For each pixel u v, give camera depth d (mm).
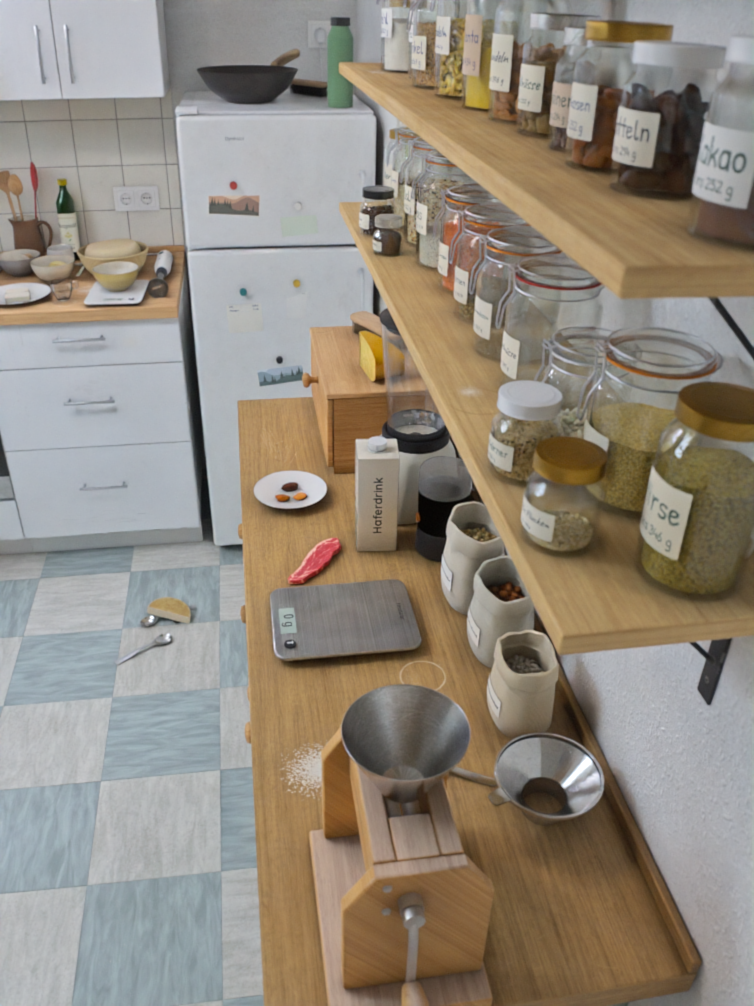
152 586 2872
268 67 2608
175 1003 1694
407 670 1250
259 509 1615
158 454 2828
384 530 1482
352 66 1571
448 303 1242
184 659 2570
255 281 2536
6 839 2012
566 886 952
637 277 481
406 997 771
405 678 1236
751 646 746
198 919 1854
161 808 2106
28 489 2821
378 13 2355
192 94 2678
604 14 945
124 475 2849
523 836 1009
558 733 1150
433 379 1006
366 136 2368
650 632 631
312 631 1292
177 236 3042
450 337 1125
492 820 1028
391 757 842
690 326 815
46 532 2916
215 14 2697
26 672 2503
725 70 720
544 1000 843
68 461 2791
